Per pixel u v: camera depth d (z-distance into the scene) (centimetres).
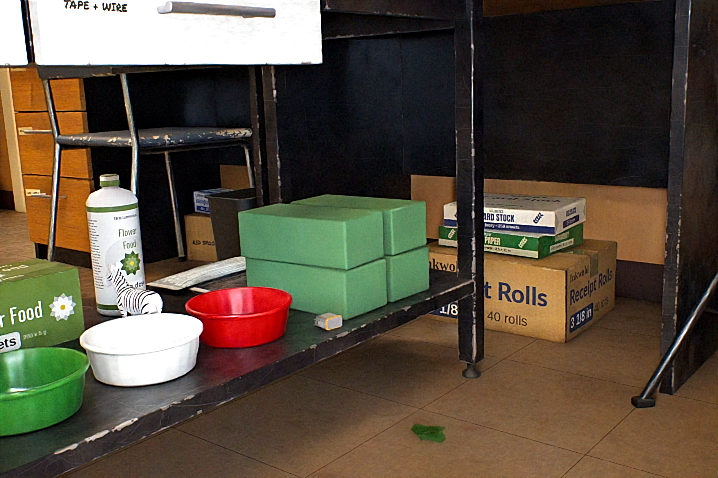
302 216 127.2
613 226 200.9
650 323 180.7
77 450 84.1
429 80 220.5
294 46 104.5
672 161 132.4
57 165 226.6
